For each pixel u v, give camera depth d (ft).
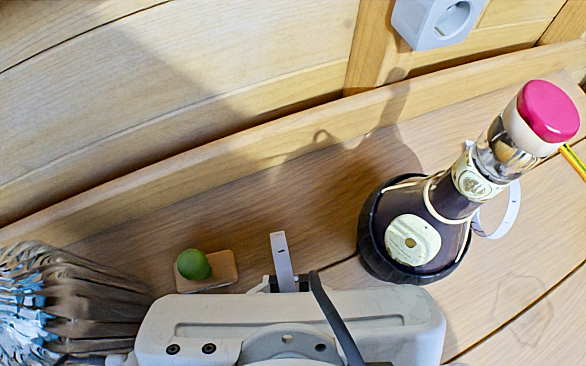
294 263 1.079
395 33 0.930
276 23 0.999
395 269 0.756
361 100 1.079
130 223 1.128
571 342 0.933
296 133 1.070
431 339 0.502
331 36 1.150
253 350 0.526
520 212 1.155
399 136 1.292
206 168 1.035
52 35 0.685
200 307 0.666
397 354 0.503
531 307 1.002
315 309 0.649
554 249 1.088
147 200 1.053
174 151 1.396
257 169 1.187
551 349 0.929
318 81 1.370
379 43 1.028
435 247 0.685
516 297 1.017
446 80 1.141
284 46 1.110
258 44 1.054
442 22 0.830
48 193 1.231
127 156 1.279
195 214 1.147
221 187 1.192
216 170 1.073
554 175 1.228
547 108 0.330
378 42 1.031
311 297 0.697
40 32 0.658
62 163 1.122
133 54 0.873
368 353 0.501
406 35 0.826
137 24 0.791
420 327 0.517
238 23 0.941
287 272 0.800
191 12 0.835
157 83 1.018
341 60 1.306
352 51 1.235
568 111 0.330
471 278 1.052
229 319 0.622
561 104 0.334
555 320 0.973
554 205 1.168
